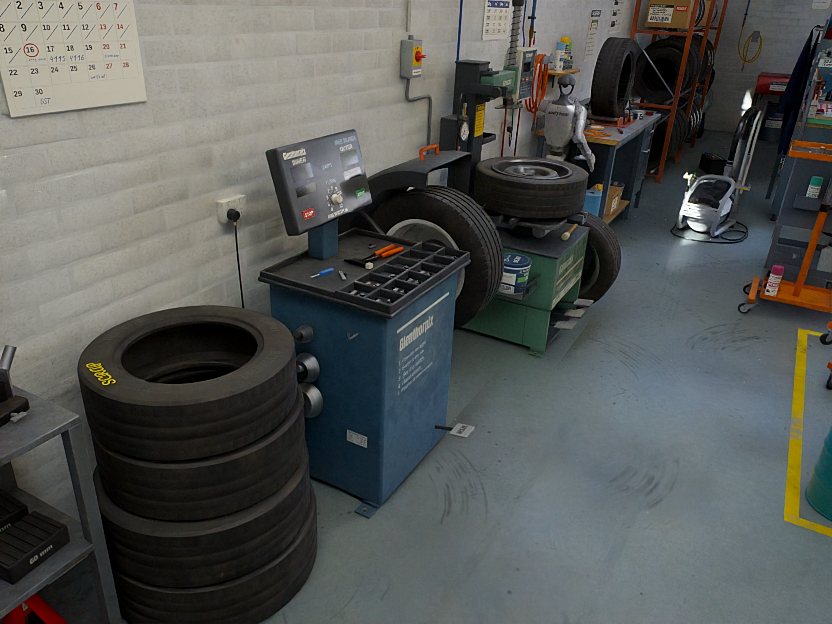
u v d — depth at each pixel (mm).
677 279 4810
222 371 2217
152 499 1806
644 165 6224
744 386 3495
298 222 2280
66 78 1791
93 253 2008
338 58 2816
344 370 2355
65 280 1950
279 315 2416
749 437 3084
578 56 5732
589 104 5509
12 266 1802
